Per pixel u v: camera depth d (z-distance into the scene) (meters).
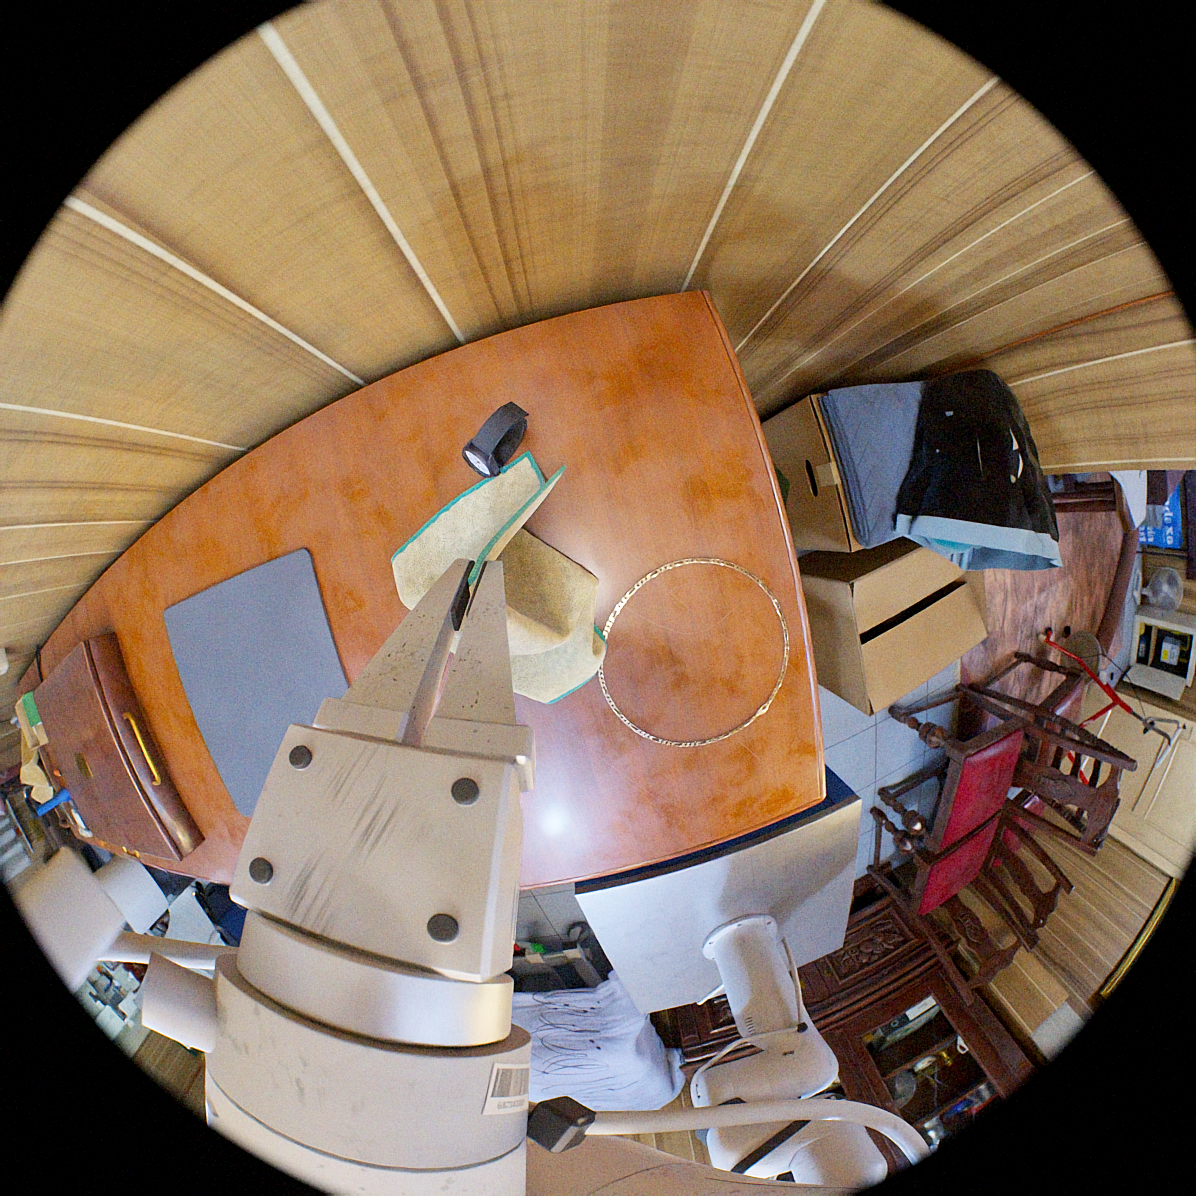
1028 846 0.760
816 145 0.117
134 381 0.125
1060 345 0.346
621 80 0.081
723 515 0.311
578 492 0.306
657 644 0.323
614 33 0.052
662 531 0.312
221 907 1.202
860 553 0.981
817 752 0.346
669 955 0.479
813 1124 0.107
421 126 0.086
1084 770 1.158
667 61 0.068
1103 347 0.235
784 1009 0.297
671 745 0.334
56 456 0.105
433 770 0.081
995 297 0.282
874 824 1.399
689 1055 0.864
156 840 0.276
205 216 0.069
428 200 0.136
